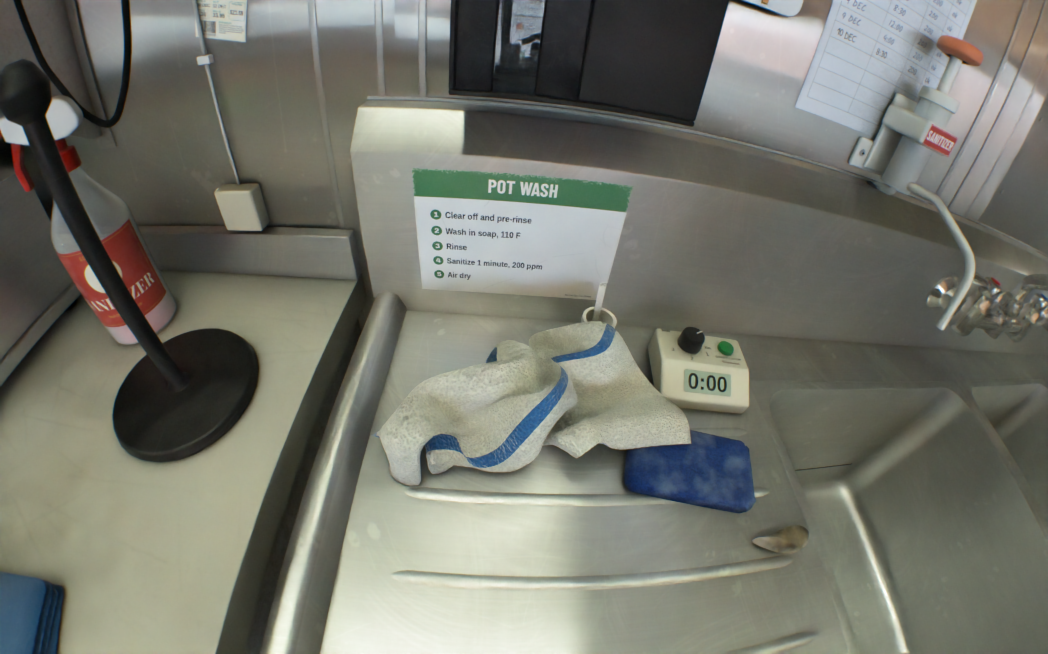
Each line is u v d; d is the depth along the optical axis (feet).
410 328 1.299
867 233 1.116
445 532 0.830
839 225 1.103
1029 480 1.436
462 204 1.088
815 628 0.675
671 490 0.906
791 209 1.075
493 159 1.000
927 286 1.270
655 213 1.106
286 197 1.253
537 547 0.826
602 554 0.823
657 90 0.772
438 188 1.052
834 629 0.667
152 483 0.753
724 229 1.136
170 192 1.195
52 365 0.918
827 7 0.806
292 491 1.060
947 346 1.552
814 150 1.120
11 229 0.788
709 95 1.033
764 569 0.795
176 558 0.645
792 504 0.929
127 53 0.669
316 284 1.392
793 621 0.694
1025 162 0.989
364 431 0.966
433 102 1.044
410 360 1.198
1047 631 0.562
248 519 0.755
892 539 1.536
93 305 0.909
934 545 1.273
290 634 0.562
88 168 1.072
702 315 1.386
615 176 1.030
